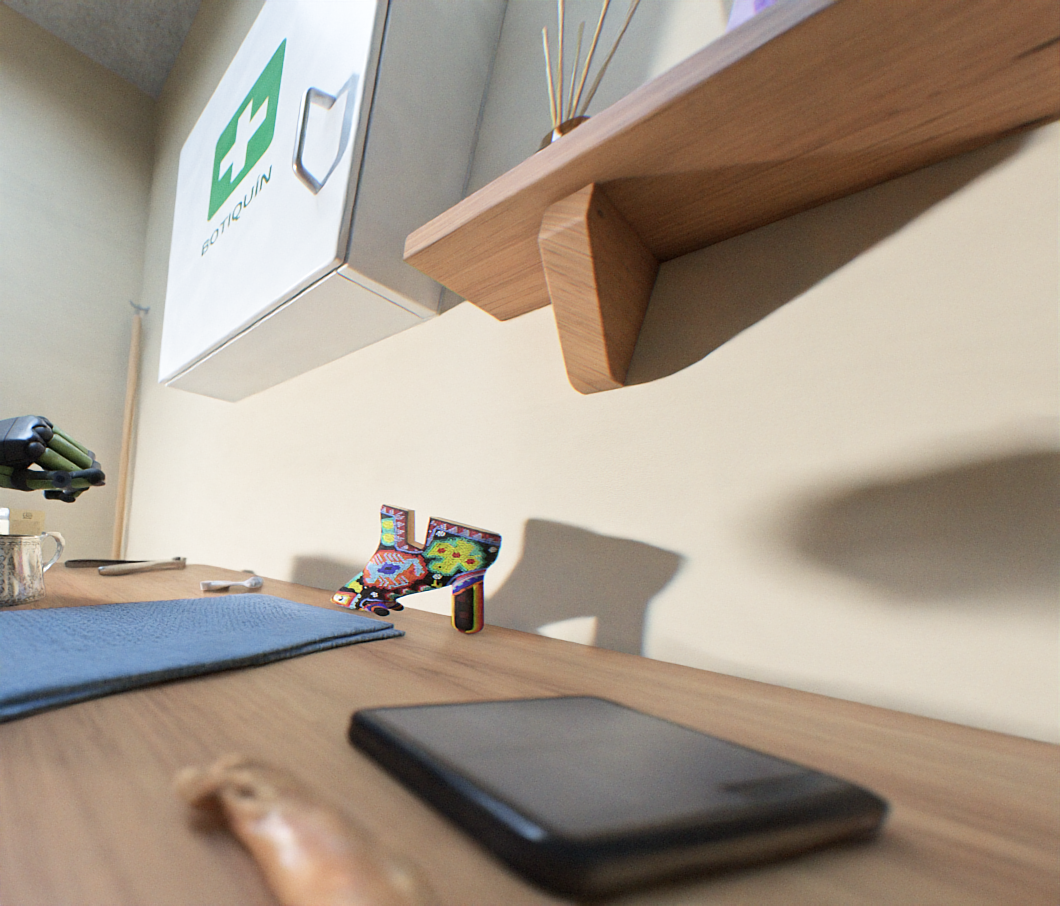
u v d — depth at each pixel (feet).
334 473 1.702
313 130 1.162
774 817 0.298
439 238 0.861
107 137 3.341
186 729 0.445
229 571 2.173
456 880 0.267
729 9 0.824
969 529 0.617
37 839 0.280
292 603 1.146
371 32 0.998
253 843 0.261
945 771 0.454
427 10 1.050
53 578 1.522
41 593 1.102
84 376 3.663
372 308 1.307
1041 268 0.579
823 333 0.726
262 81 1.374
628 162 0.668
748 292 0.798
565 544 1.037
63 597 1.160
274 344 1.597
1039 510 0.577
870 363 0.688
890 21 0.477
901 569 0.662
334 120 1.094
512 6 1.160
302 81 1.205
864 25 0.482
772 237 0.775
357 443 1.602
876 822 0.329
